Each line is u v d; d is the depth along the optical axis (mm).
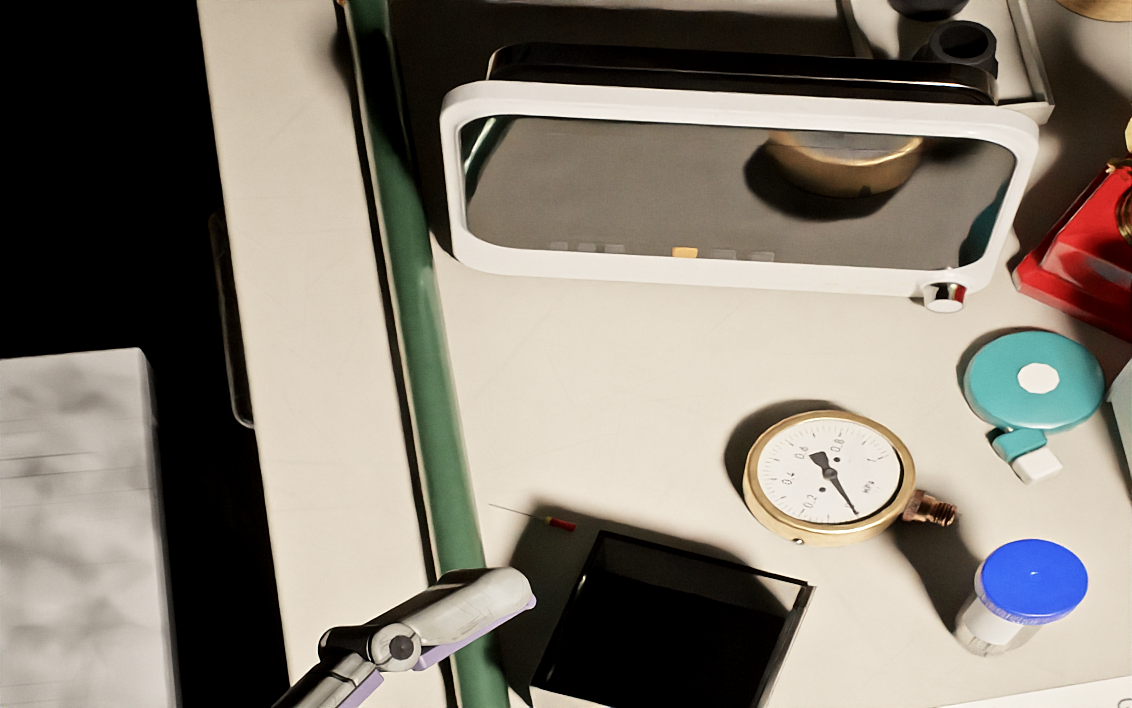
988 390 1026
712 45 1109
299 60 1107
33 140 2081
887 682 994
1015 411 1023
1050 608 889
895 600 1007
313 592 1009
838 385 1044
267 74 1104
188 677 1748
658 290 1062
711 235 1007
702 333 1054
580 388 1044
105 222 2051
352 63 1106
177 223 2050
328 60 1107
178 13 2128
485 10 1116
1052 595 891
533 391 1044
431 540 1001
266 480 1029
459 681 972
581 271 1054
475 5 1117
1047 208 1077
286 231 1073
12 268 2034
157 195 2060
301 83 1102
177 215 2053
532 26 1113
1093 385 1027
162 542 1205
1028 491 1026
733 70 941
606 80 971
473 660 972
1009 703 989
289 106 1097
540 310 1058
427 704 991
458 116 933
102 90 2099
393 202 1052
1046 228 1073
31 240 2044
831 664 997
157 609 1159
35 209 2055
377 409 1041
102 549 1171
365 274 1065
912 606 1006
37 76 2105
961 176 946
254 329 1055
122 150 2077
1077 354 1033
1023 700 989
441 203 1078
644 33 1111
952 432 1036
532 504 1024
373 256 1069
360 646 498
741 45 1109
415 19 1115
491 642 978
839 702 991
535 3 1118
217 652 1755
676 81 971
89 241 2044
